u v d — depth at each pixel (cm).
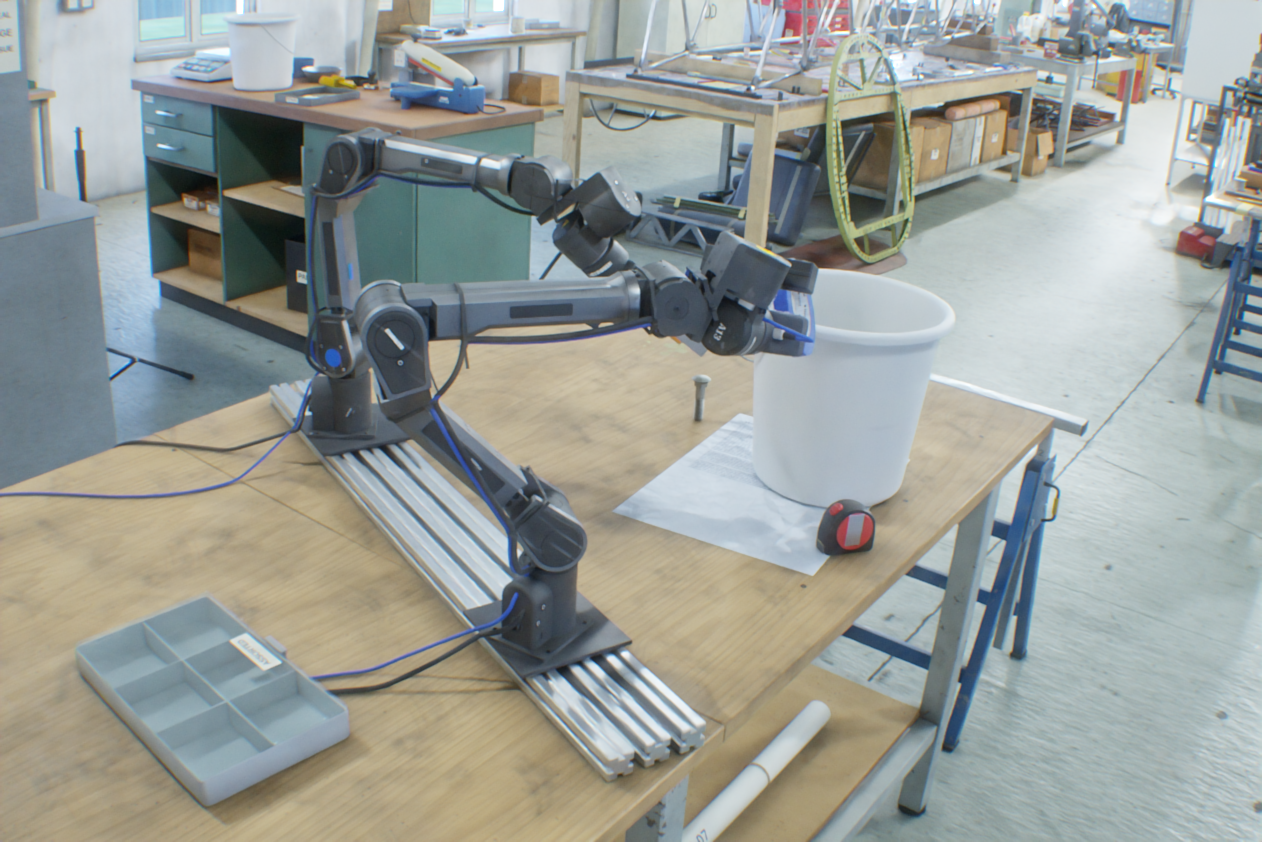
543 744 117.0
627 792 111.2
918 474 180.5
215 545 147.0
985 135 784.4
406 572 145.0
